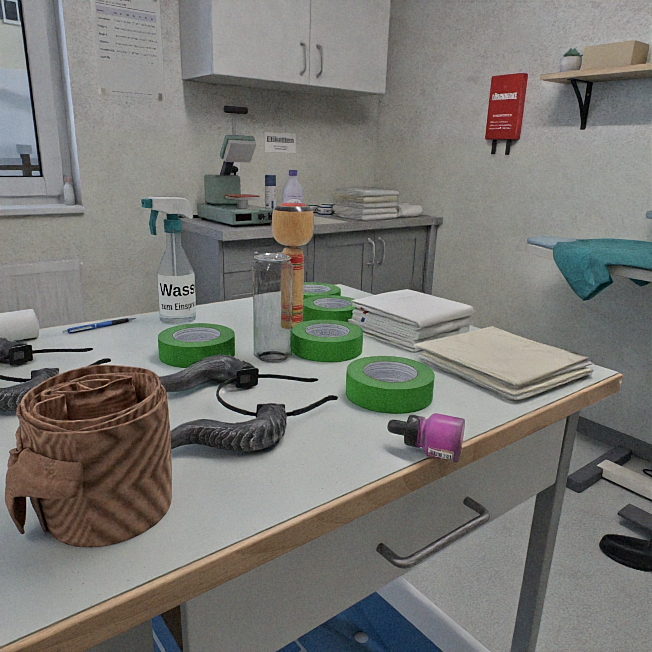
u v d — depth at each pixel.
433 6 2.868
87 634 0.408
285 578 0.564
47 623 0.397
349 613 1.251
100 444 0.439
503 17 2.566
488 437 0.688
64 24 2.218
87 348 0.899
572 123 2.389
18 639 0.385
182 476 0.580
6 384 0.789
